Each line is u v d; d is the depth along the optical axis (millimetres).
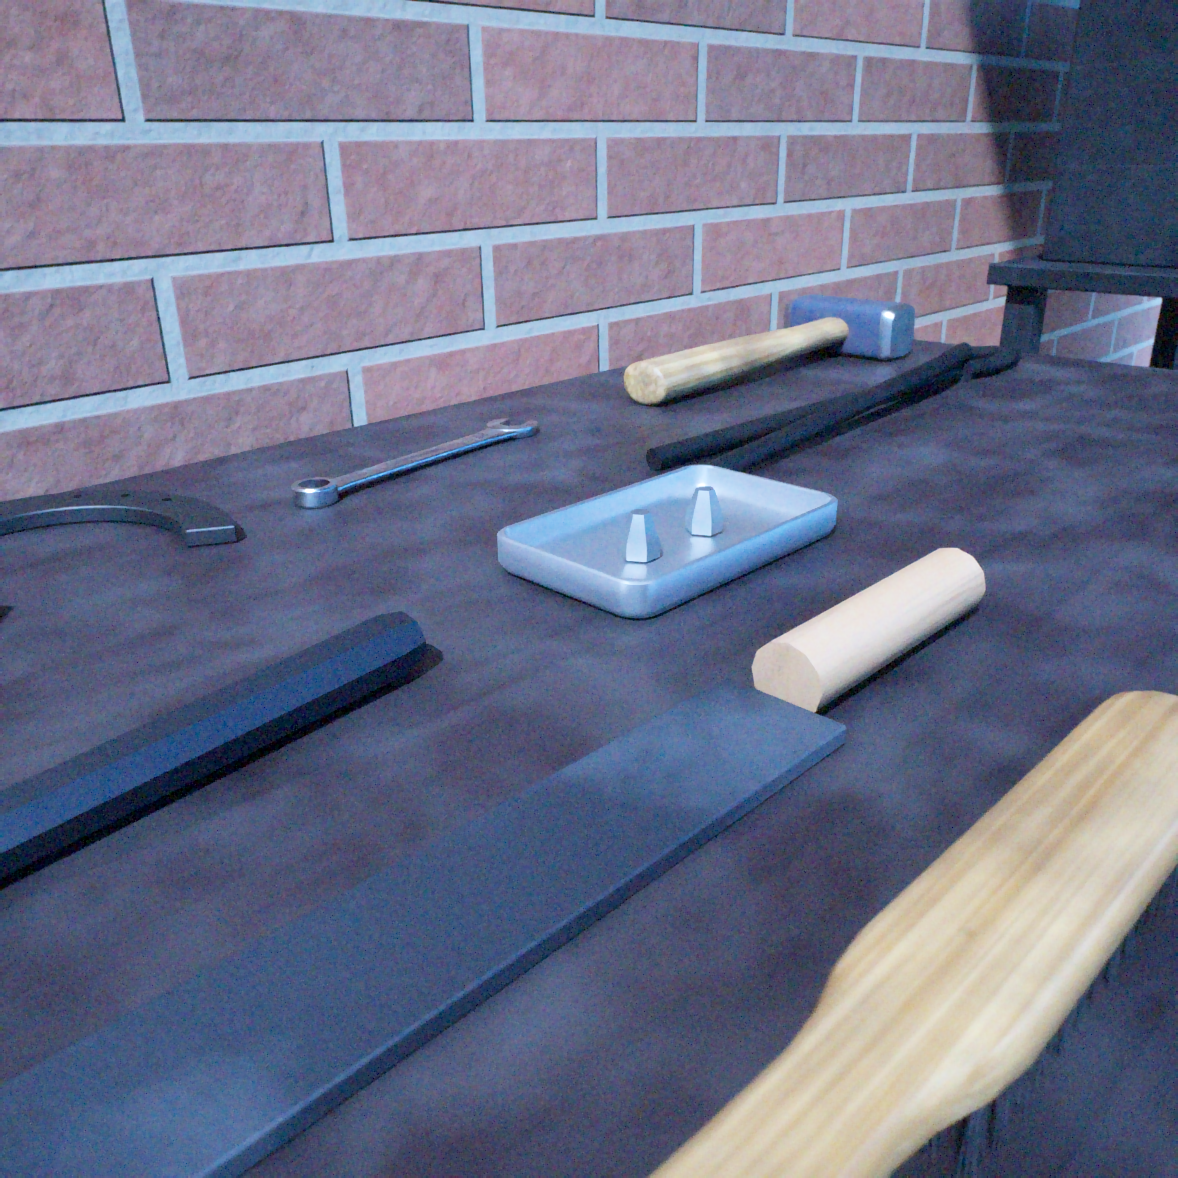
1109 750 214
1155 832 190
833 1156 129
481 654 339
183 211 535
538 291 721
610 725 296
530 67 665
